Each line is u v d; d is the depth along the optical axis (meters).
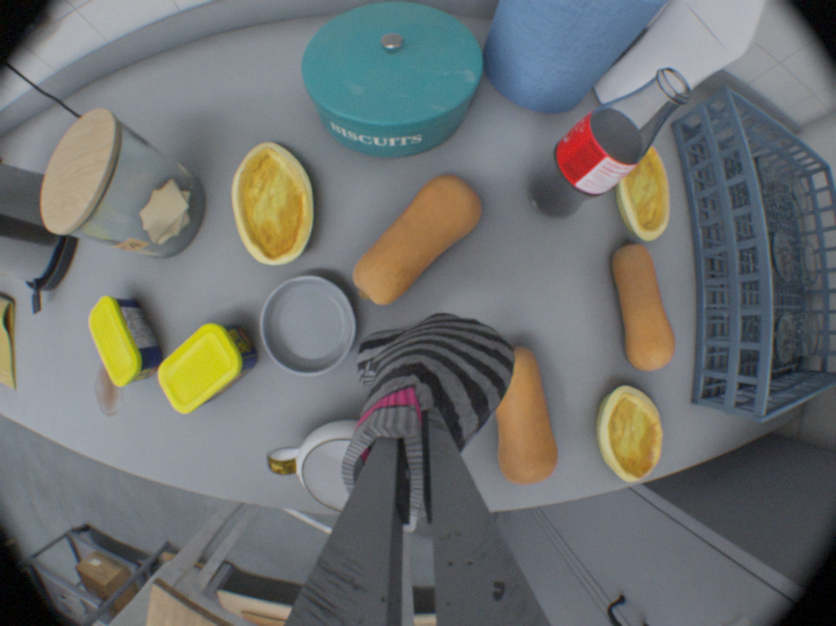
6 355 0.271
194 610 0.270
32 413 0.281
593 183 0.233
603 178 0.221
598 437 0.323
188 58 0.316
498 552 0.052
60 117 0.296
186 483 0.302
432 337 0.159
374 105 0.254
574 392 0.331
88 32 0.207
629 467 0.314
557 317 0.332
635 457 0.315
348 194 0.324
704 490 0.347
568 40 0.215
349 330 0.309
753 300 0.355
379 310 0.322
